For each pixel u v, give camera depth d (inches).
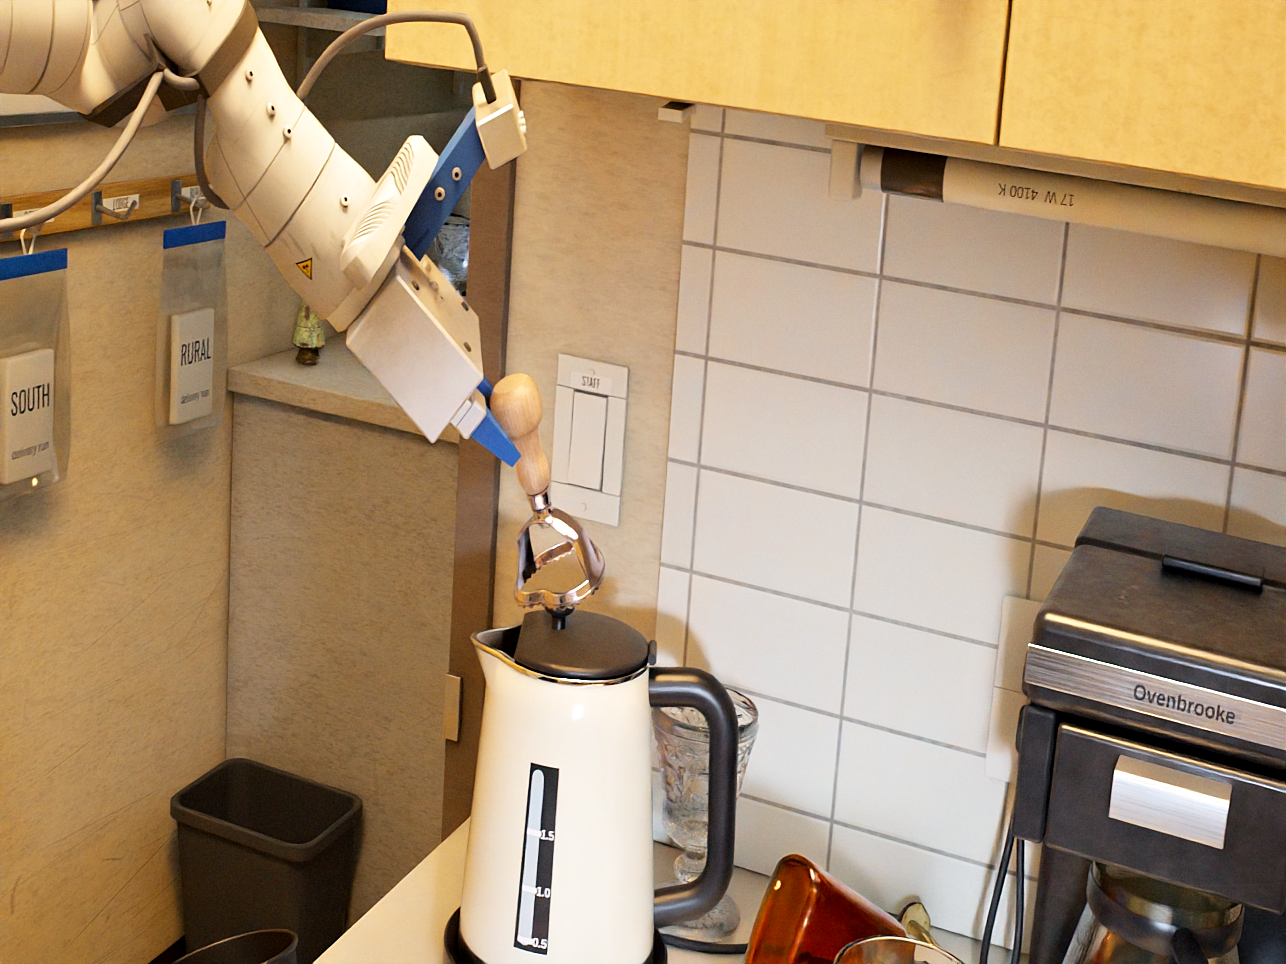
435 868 57.64
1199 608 43.15
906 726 56.77
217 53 39.29
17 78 36.99
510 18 45.79
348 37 41.93
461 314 44.08
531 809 48.66
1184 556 45.95
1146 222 43.89
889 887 57.78
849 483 56.39
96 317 104.92
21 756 103.07
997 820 55.99
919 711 56.52
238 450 120.52
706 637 59.13
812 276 55.91
